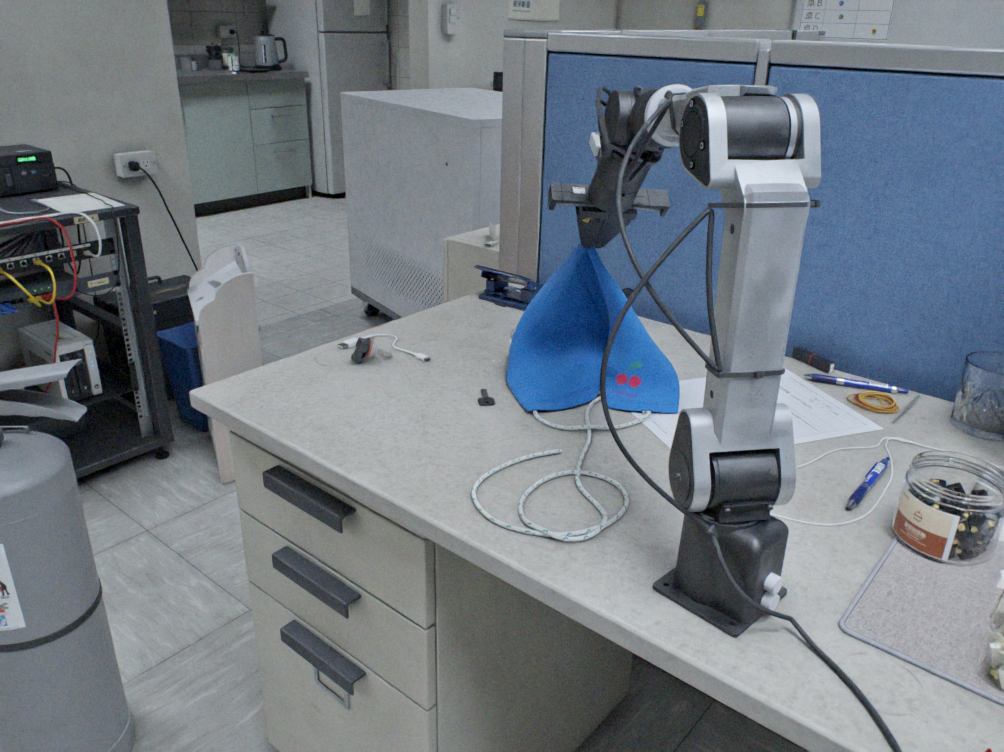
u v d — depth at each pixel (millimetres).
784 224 604
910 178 1111
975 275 1094
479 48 3761
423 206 2822
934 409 1110
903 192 1122
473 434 1017
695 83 1269
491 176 2558
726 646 683
